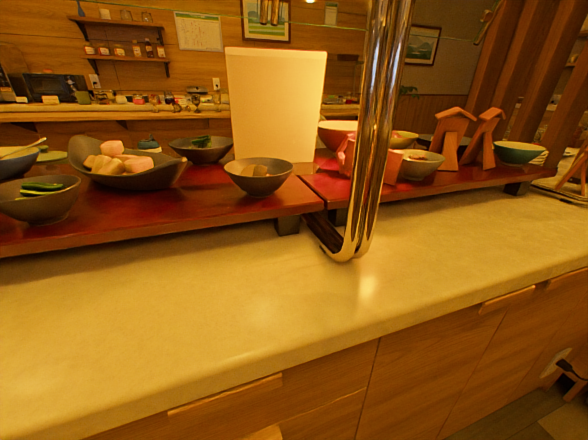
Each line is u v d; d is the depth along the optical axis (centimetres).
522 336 61.0
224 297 33.8
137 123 233.8
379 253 43.5
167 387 24.2
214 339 28.3
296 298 34.0
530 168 64.7
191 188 47.6
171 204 41.3
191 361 26.0
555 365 83.2
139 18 248.3
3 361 25.6
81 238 33.2
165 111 236.0
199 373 25.2
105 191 45.5
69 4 228.8
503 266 41.0
